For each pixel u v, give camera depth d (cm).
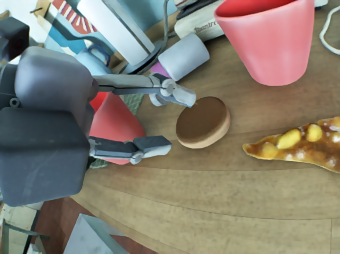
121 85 7.1
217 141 16.5
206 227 11.8
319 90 11.7
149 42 45.1
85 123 6.0
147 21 56.4
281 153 11.3
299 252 6.5
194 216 13.0
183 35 30.0
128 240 110.5
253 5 14.8
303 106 12.2
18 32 6.6
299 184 9.3
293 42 9.8
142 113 29.8
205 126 16.1
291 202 9.0
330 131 9.1
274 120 13.6
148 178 19.2
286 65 12.1
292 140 10.8
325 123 9.7
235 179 12.9
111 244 29.7
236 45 13.8
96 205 22.0
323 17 15.3
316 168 9.0
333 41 12.6
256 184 11.5
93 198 23.5
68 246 34.0
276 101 14.5
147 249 96.9
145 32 58.9
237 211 11.1
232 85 19.9
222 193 12.9
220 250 9.9
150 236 14.1
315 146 9.5
